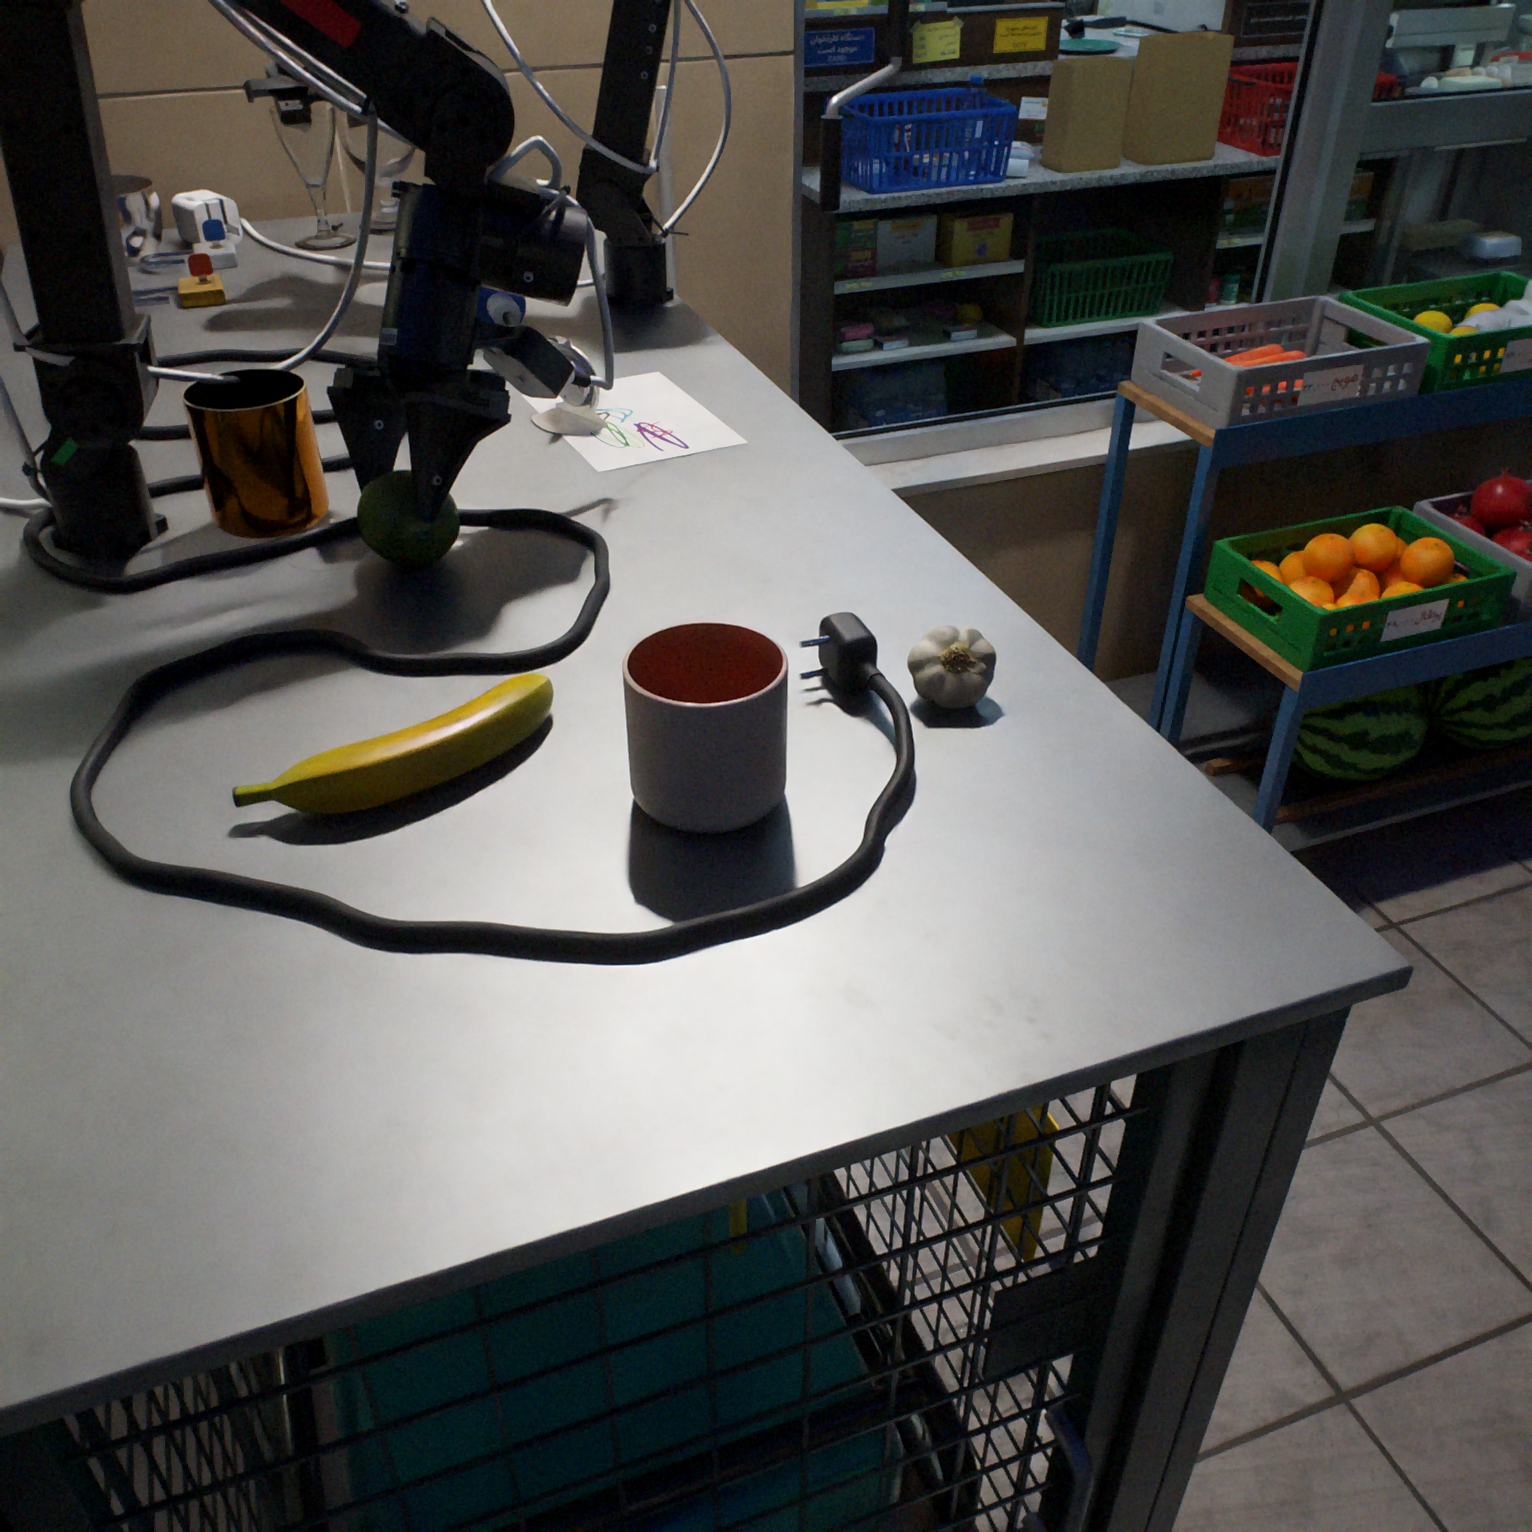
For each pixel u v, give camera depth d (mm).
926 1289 1690
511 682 751
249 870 666
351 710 780
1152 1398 807
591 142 1246
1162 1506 910
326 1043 575
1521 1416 1558
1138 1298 754
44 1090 554
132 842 684
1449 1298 1679
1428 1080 1959
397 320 867
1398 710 2220
